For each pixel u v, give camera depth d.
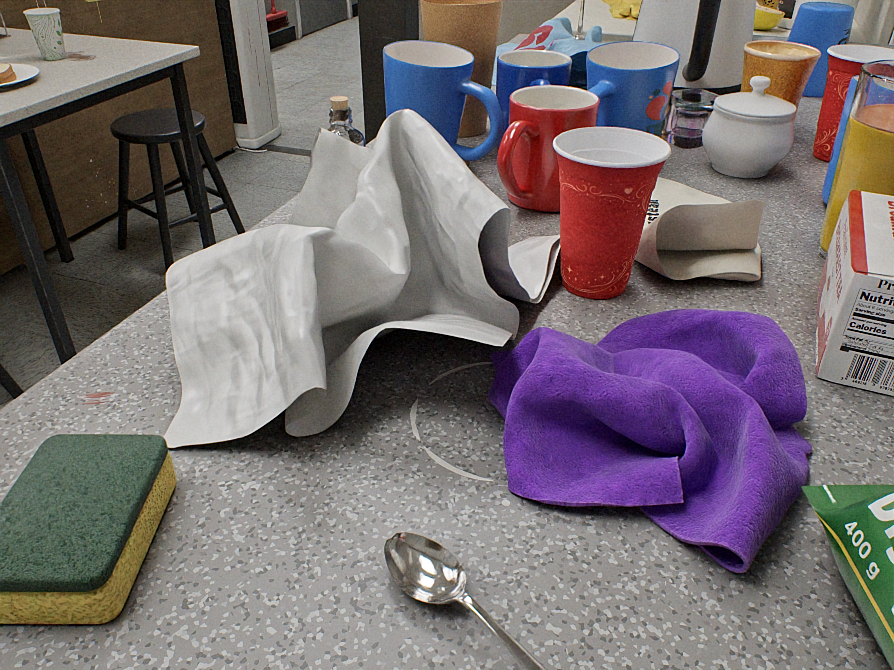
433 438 0.410
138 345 0.484
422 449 0.402
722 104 0.726
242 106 3.320
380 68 2.937
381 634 0.306
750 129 0.709
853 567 0.299
